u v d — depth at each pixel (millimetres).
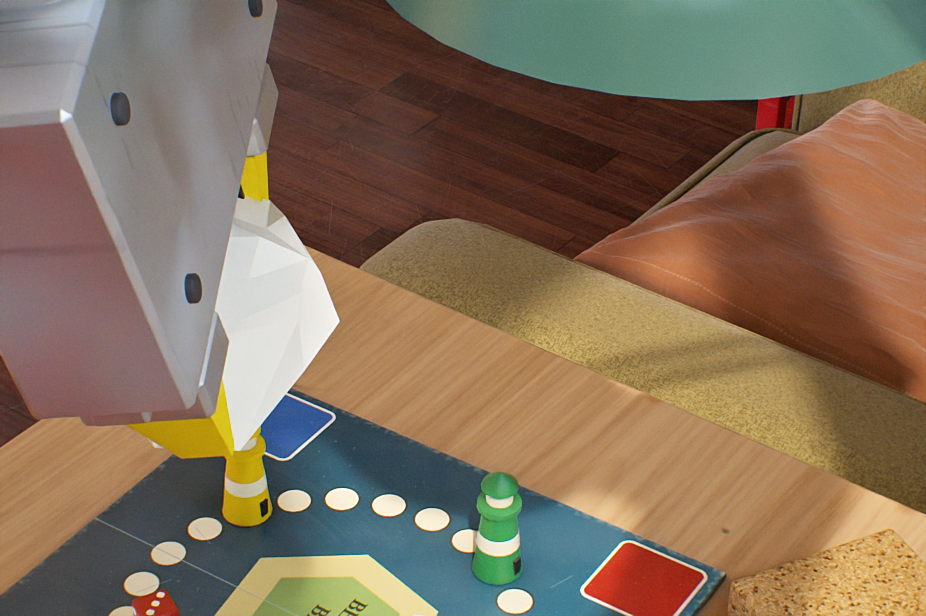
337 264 1097
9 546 913
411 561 903
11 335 396
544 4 423
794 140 1687
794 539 924
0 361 2272
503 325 1322
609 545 913
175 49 414
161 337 395
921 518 937
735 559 913
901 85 1827
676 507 941
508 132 2692
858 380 1278
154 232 393
